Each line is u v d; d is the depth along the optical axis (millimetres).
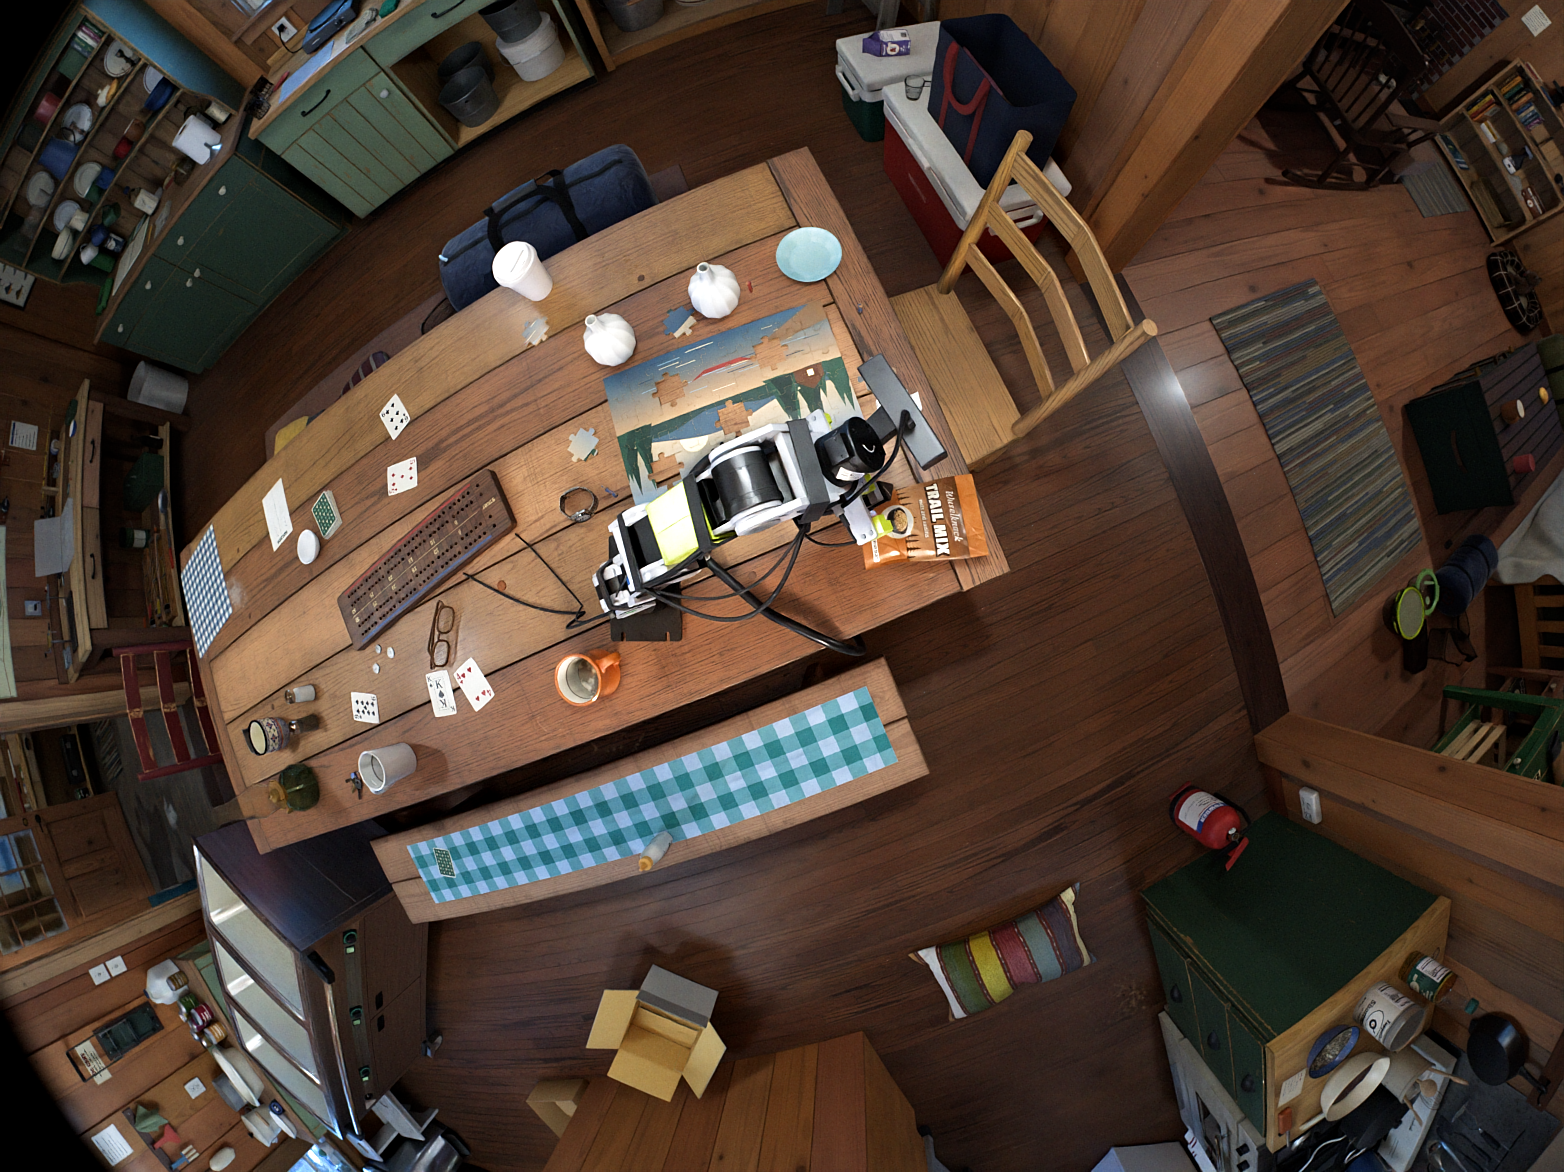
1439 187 1801
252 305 1649
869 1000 1681
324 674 965
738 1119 1334
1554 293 1527
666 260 993
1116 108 1140
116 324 980
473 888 1252
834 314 988
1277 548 1733
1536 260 1566
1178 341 1758
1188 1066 1357
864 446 555
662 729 1716
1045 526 1736
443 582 966
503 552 974
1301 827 1501
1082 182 1467
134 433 1539
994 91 1040
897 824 1705
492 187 1787
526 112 1768
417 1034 1447
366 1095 1040
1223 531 1734
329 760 958
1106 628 1725
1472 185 1709
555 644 983
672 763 1266
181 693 1644
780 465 573
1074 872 1697
